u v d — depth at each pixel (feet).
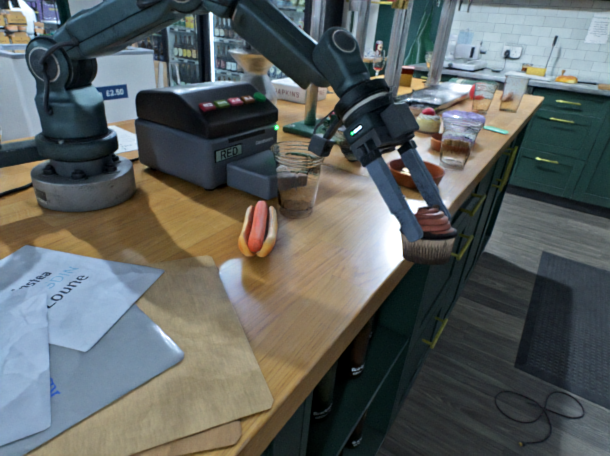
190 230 1.906
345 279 1.640
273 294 1.519
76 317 1.314
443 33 6.534
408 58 12.969
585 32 10.507
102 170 2.061
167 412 1.040
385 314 3.457
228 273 1.619
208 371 1.167
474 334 5.962
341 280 1.632
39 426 0.973
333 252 1.821
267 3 1.610
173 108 2.197
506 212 10.055
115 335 1.261
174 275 1.566
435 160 3.173
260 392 1.117
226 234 1.897
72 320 1.301
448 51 11.528
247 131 2.386
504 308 6.573
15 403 1.025
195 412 1.045
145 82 11.197
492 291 6.975
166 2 1.574
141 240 1.795
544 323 6.256
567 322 6.319
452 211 2.508
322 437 2.539
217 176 2.279
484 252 8.173
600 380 5.299
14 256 1.611
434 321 4.684
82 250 1.691
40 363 1.139
